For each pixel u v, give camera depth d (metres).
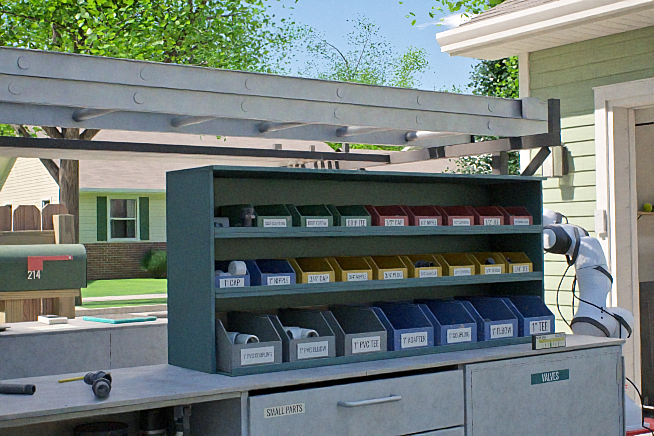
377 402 2.268
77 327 3.557
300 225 2.473
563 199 6.549
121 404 1.928
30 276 4.538
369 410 2.306
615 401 2.854
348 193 2.818
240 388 2.092
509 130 3.109
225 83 2.520
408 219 2.723
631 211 6.301
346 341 2.446
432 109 2.950
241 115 2.515
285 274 2.438
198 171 2.337
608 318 3.180
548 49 6.663
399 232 2.636
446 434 2.451
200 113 2.432
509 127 3.110
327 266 2.548
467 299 2.985
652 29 5.974
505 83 36.103
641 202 7.324
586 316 3.156
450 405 2.461
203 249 2.314
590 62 6.361
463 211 2.865
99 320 3.761
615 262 6.212
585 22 5.871
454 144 3.354
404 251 2.939
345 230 2.527
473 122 3.014
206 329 2.302
